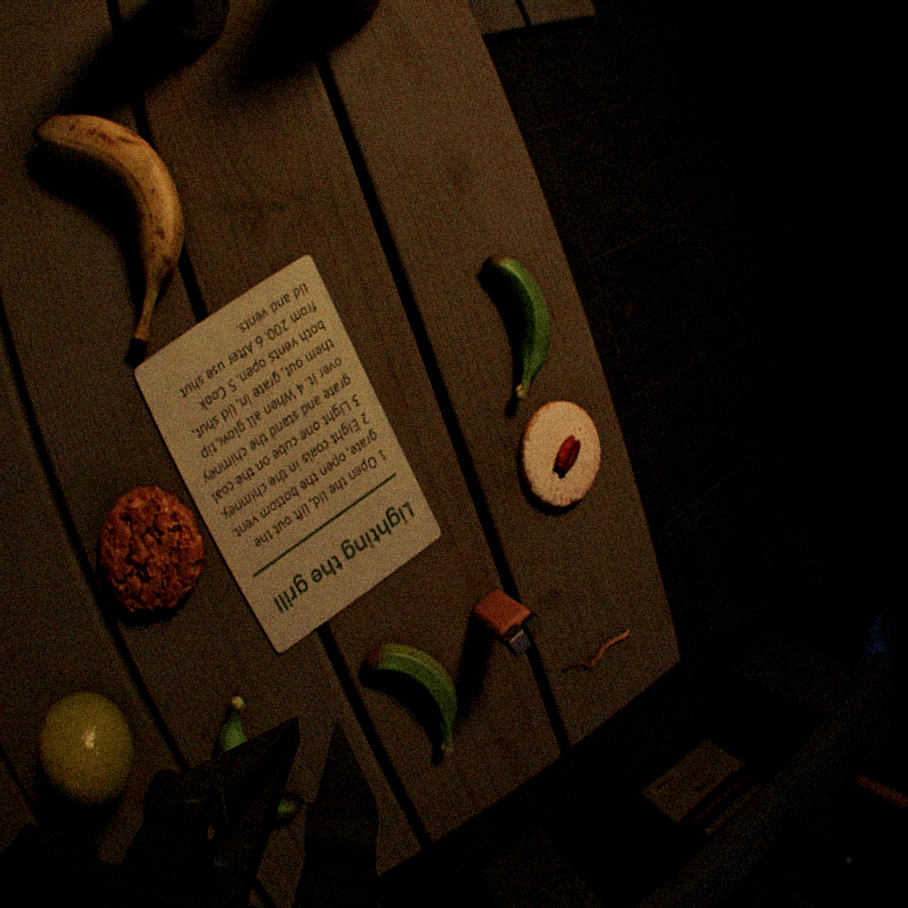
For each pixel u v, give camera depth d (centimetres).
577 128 131.4
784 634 161.5
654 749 146.4
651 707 145.1
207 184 39.2
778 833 103.5
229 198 39.8
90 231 36.6
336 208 42.4
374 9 40.9
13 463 35.5
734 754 157.5
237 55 39.2
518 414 47.6
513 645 39.7
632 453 139.0
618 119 135.1
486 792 48.3
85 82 35.5
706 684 151.5
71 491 37.1
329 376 42.6
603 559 50.8
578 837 140.2
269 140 40.5
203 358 39.7
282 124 40.7
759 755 148.2
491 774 48.3
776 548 157.6
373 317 43.6
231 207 39.9
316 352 42.2
